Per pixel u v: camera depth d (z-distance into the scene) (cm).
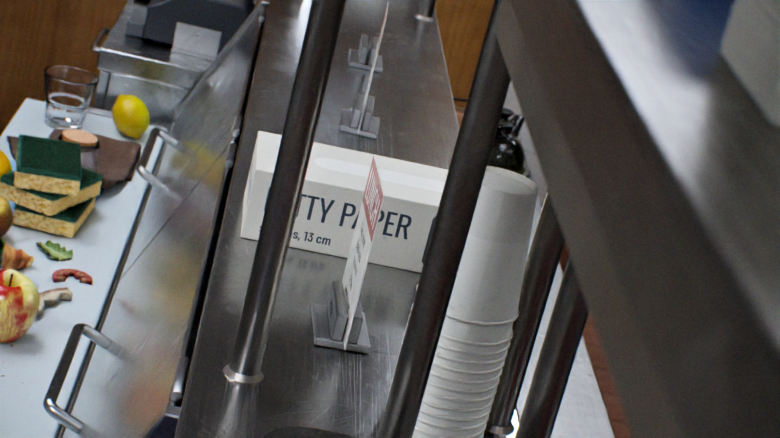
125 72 279.6
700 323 37.8
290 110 124.6
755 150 47.2
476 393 128.0
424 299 114.8
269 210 127.3
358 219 146.4
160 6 285.2
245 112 218.1
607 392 452.4
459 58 507.9
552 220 127.8
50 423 176.3
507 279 125.3
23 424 174.8
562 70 61.4
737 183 43.5
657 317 41.5
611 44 56.2
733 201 41.8
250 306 130.0
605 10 61.7
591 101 55.0
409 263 162.9
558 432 212.6
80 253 220.2
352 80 225.1
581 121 55.9
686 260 40.0
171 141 252.7
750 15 55.8
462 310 125.2
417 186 165.0
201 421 124.1
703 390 36.6
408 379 116.9
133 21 288.6
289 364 136.8
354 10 265.1
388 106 217.2
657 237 43.1
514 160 284.0
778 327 33.9
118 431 147.5
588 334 488.8
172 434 133.1
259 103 204.6
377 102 217.8
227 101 233.4
